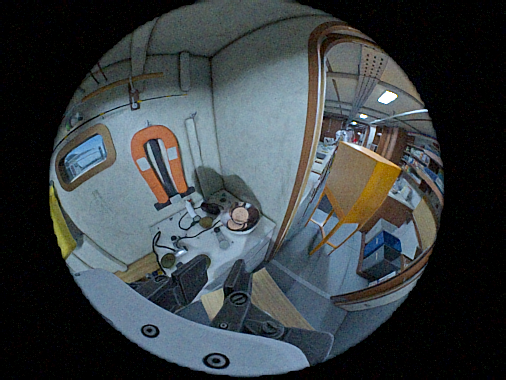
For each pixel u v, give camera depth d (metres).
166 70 0.303
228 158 0.761
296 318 0.208
